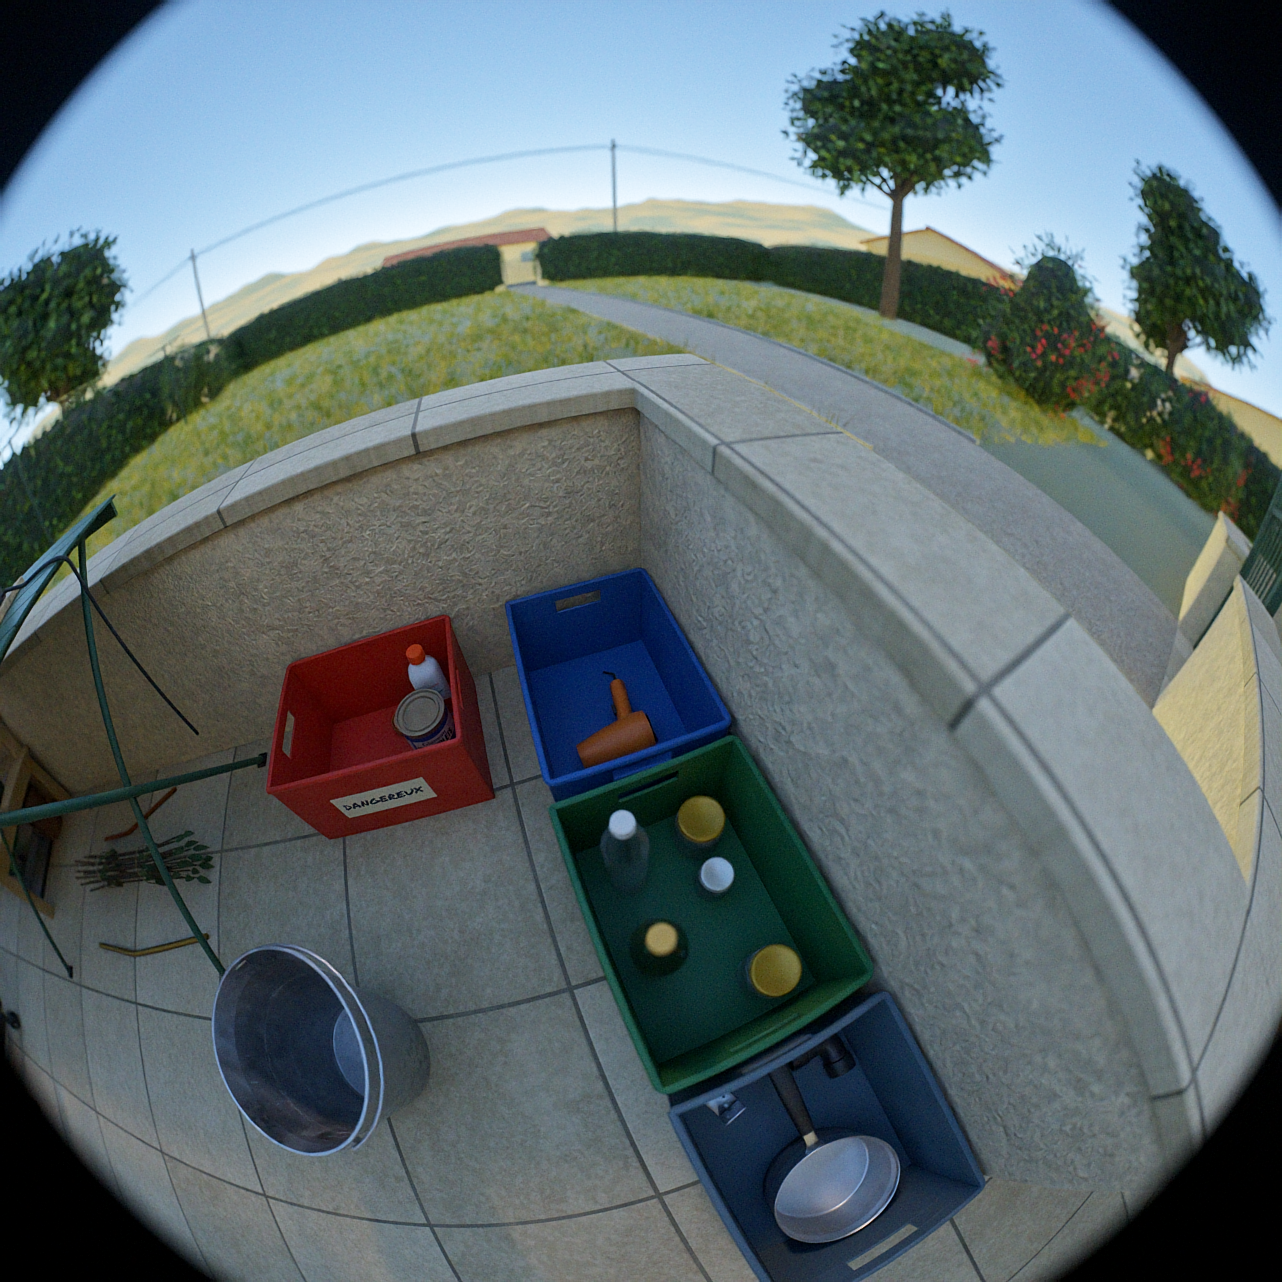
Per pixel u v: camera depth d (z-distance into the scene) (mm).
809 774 519
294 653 774
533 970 587
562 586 956
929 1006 313
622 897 673
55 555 246
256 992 333
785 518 425
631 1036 372
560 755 871
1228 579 690
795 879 556
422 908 647
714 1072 335
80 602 400
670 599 867
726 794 747
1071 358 2897
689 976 573
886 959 395
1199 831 117
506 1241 208
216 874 597
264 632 711
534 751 891
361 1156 276
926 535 386
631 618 1030
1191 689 515
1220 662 384
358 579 746
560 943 623
